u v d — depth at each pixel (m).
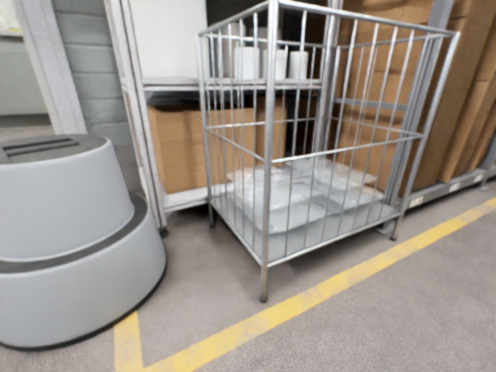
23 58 2.389
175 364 0.501
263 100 1.043
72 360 0.506
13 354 0.515
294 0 1.266
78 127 1.013
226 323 0.586
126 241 0.568
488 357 0.523
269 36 0.390
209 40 1.141
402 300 0.654
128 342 0.541
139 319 0.593
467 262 0.793
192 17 0.766
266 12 1.220
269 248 0.660
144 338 0.550
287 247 0.665
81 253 0.513
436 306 0.638
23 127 2.624
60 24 0.883
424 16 0.795
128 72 0.659
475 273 0.749
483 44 0.851
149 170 0.783
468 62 0.848
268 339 0.552
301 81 0.940
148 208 0.696
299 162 1.243
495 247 0.866
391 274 0.740
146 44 0.772
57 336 0.513
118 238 0.561
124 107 1.076
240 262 0.779
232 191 0.976
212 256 0.803
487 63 0.919
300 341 0.549
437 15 0.665
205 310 0.618
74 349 0.526
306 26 1.352
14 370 0.488
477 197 1.232
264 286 0.619
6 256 0.493
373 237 0.911
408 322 0.595
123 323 0.582
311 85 0.981
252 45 1.247
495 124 1.203
